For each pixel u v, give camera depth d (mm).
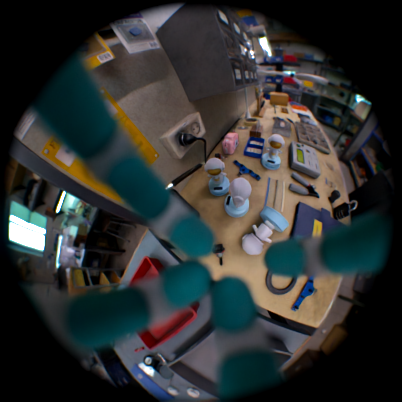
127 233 1582
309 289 83
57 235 506
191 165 352
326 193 144
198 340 128
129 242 1456
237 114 468
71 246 663
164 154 242
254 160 299
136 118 136
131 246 1395
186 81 138
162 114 175
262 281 151
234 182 169
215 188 278
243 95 421
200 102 234
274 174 248
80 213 866
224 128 421
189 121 205
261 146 293
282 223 139
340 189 114
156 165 238
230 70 82
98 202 141
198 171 373
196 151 340
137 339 141
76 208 792
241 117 491
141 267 267
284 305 98
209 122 318
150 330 168
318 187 164
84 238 746
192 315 156
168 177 290
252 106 560
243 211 222
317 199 157
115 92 70
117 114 101
